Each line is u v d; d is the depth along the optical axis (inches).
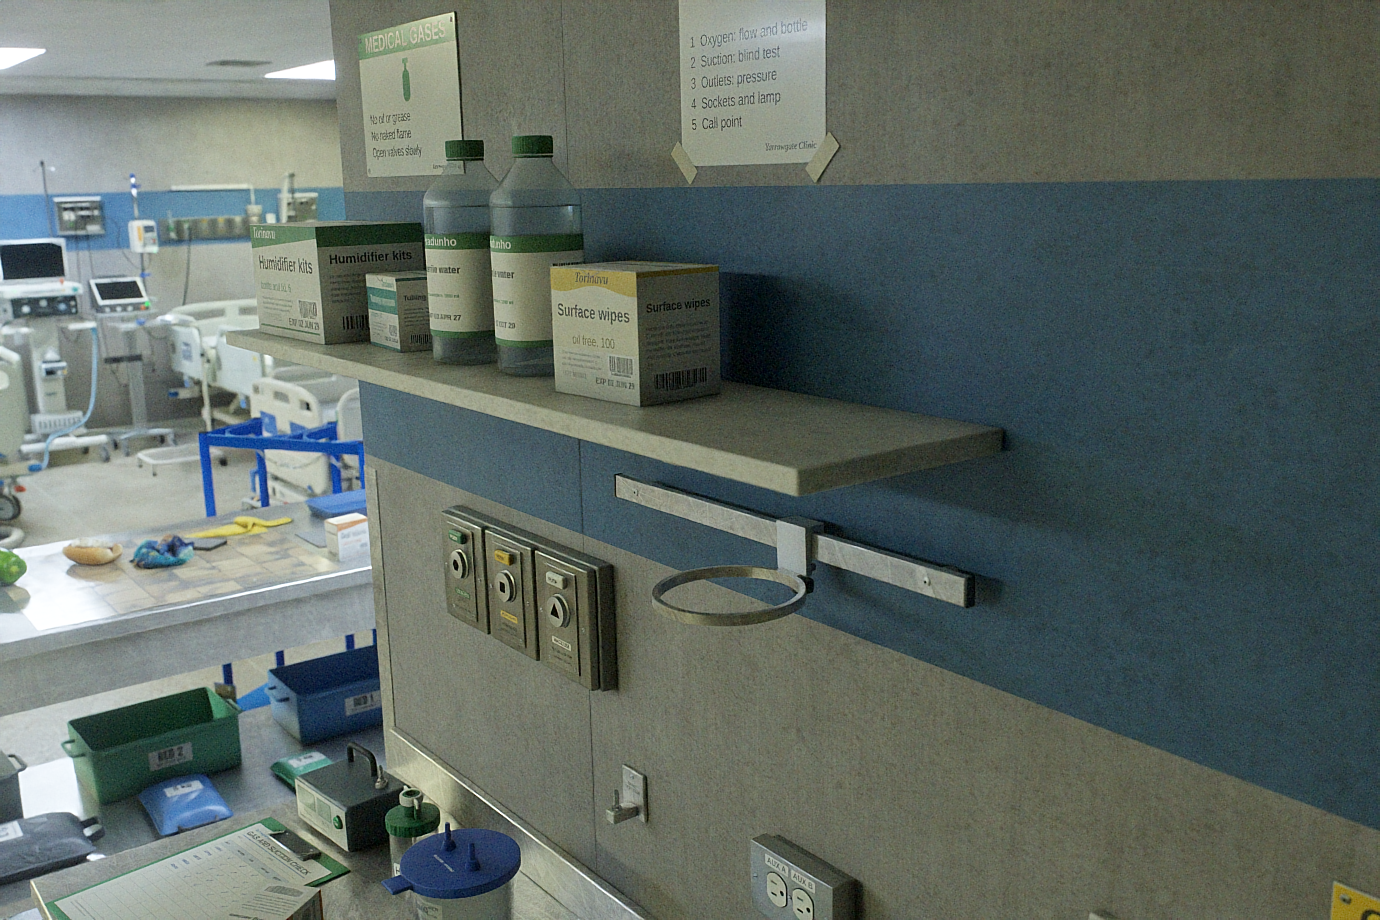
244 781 136.12
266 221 396.67
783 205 47.00
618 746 61.90
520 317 52.30
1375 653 32.08
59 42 272.26
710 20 48.67
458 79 64.67
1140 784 38.24
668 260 53.05
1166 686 37.03
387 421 77.97
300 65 336.81
